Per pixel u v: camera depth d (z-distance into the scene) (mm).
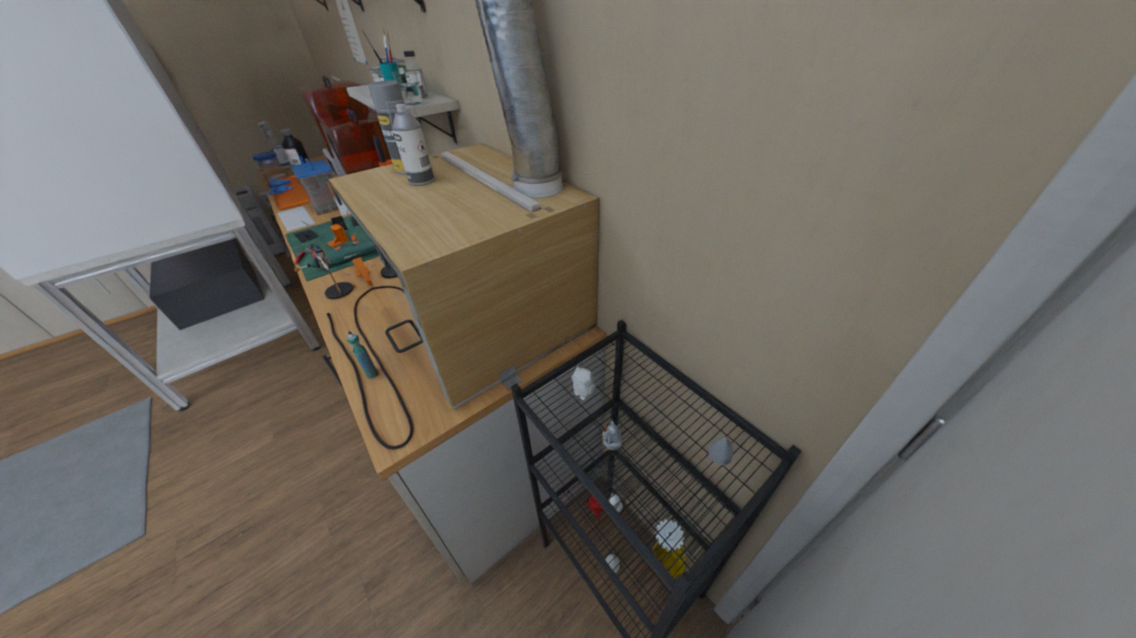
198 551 1332
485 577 1251
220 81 2504
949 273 402
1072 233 318
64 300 1384
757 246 565
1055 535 148
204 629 1165
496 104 983
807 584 540
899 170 400
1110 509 132
